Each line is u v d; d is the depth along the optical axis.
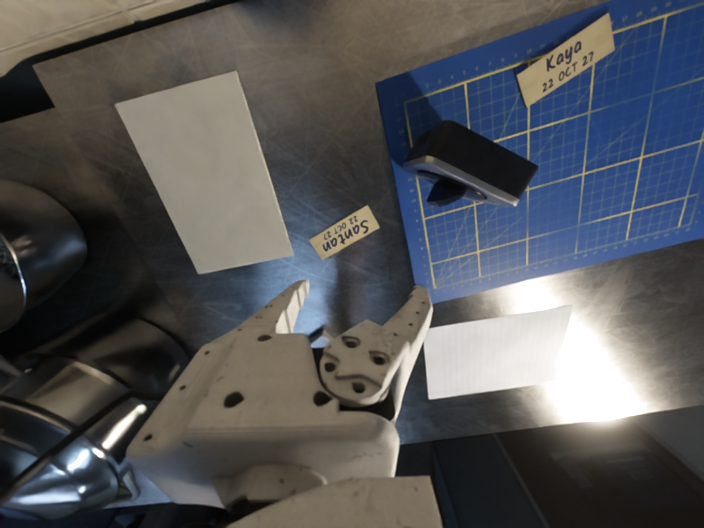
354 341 0.069
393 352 0.065
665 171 0.202
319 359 0.070
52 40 0.166
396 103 0.183
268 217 0.219
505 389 0.311
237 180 0.206
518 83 0.177
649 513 1.288
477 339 0.278
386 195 0.213
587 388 0.311
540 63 0.172
